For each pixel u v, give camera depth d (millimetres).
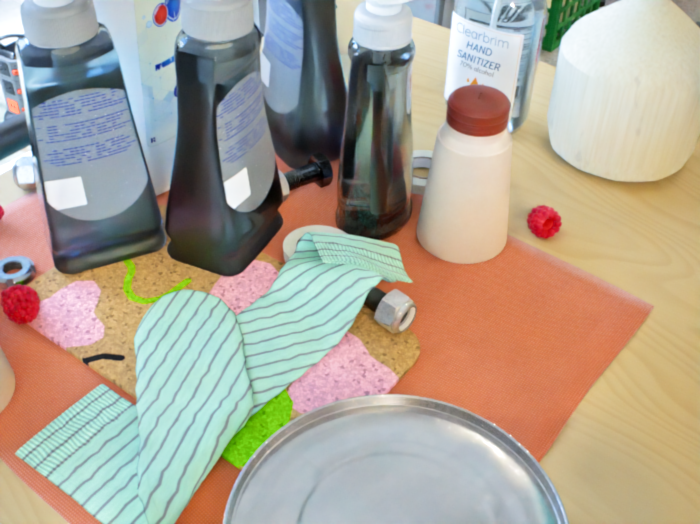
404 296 512
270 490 293
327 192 631
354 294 513
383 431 313
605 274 570
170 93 582
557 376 500
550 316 537
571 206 625
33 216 604
